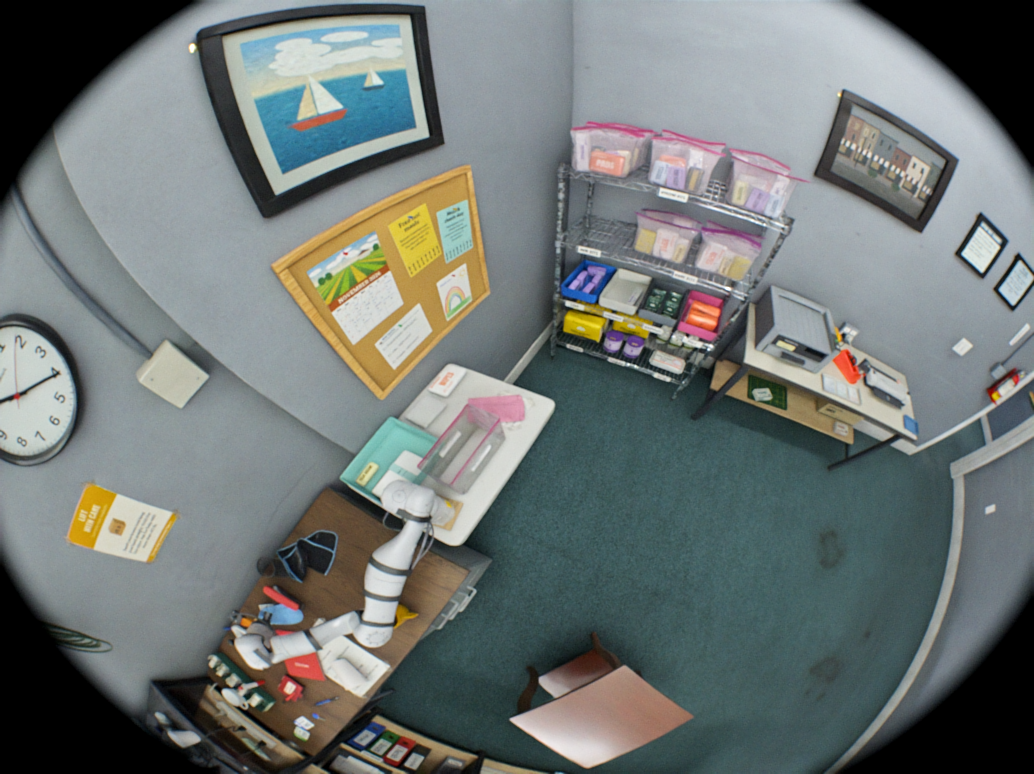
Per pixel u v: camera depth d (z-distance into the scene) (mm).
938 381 1026
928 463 1448
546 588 1349
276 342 575
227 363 483
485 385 1216
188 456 490
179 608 411
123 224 183
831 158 651
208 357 486
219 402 544
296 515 894
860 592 1020
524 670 1061
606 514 1576
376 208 605
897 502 1337
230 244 382
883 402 1085
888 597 906
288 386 651
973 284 531
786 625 1033
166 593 383
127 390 325
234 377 564
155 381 356
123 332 283
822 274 1141
